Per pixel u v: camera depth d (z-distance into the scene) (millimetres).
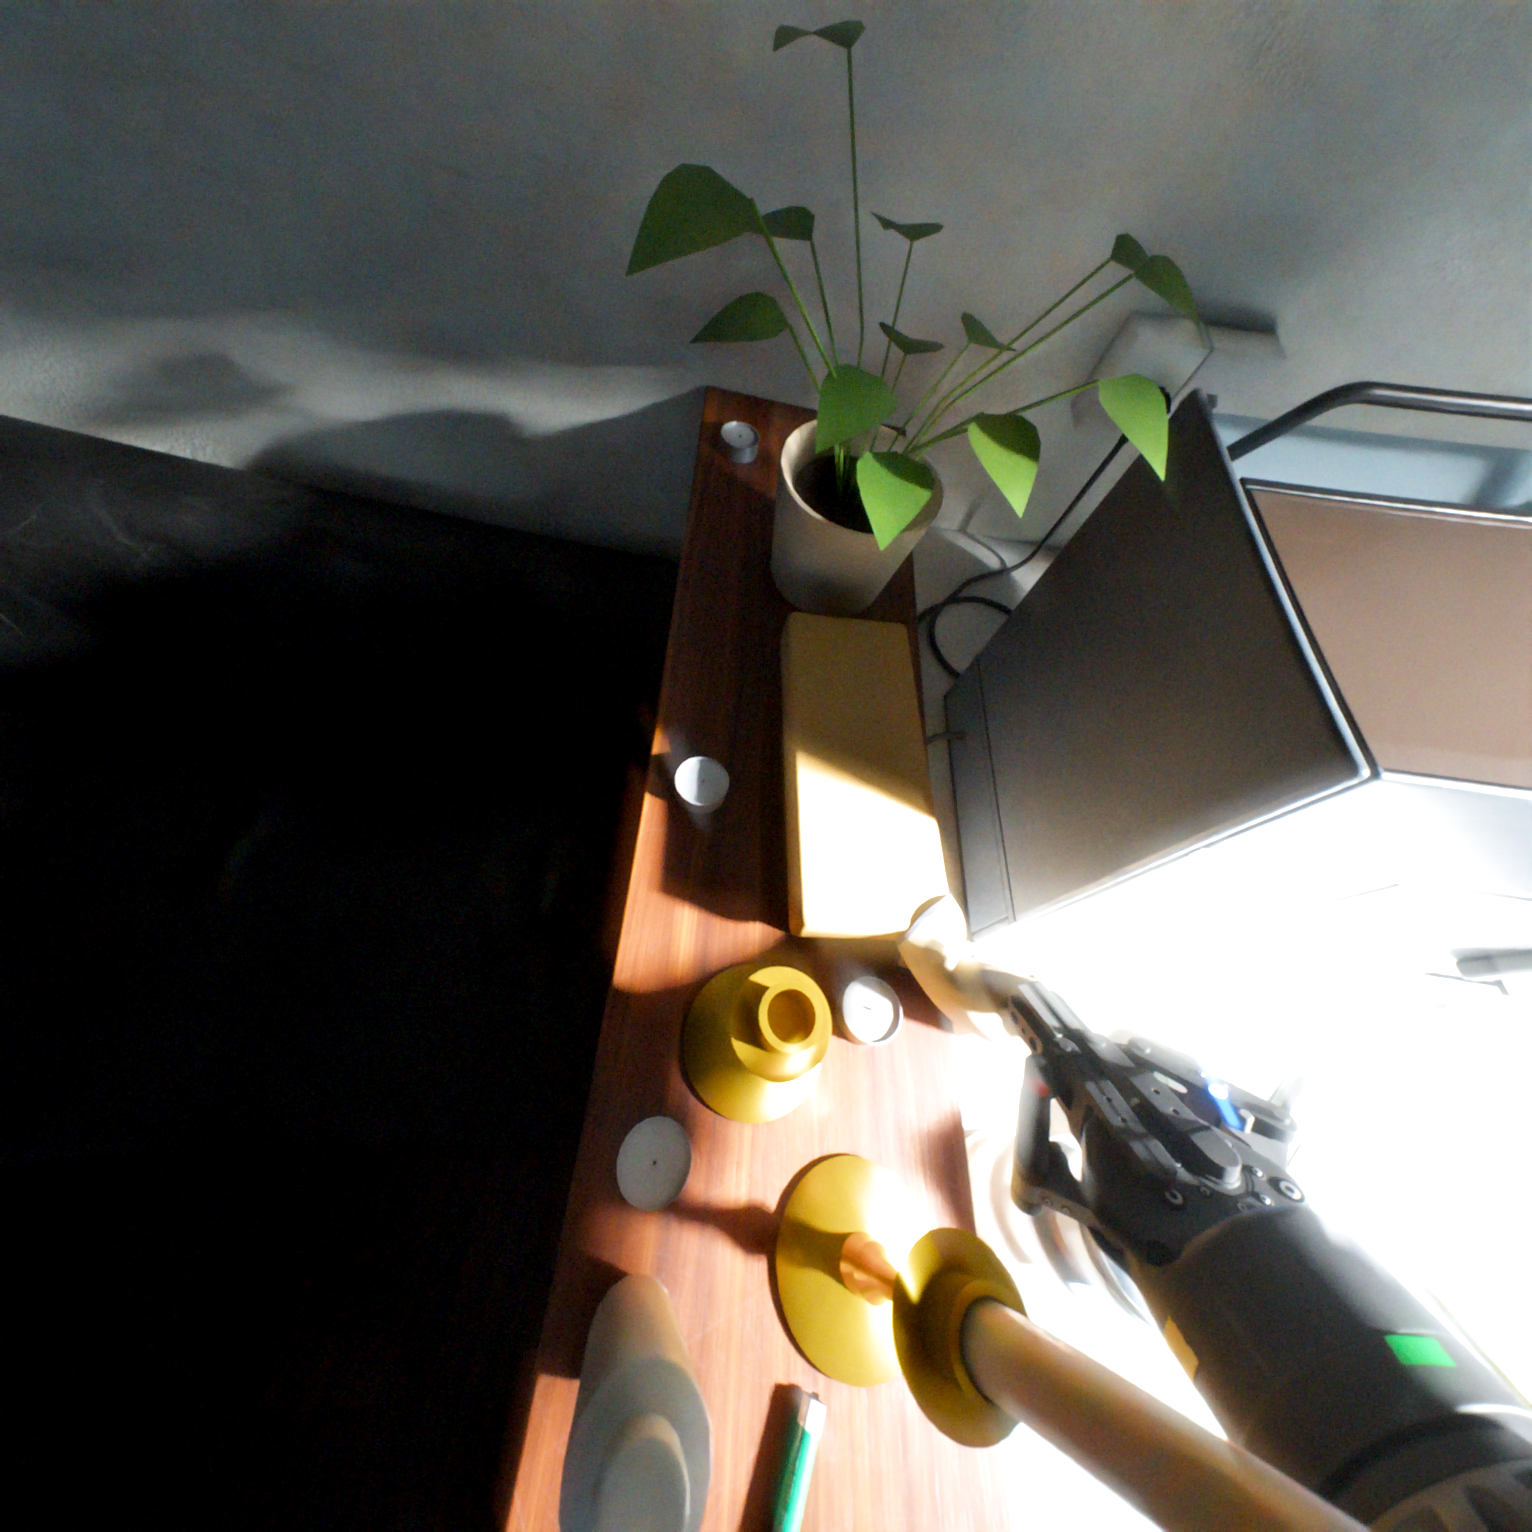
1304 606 328
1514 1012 645
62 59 560
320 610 813
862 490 391
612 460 783
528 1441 312
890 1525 322
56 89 574
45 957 833
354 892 916
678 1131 358
